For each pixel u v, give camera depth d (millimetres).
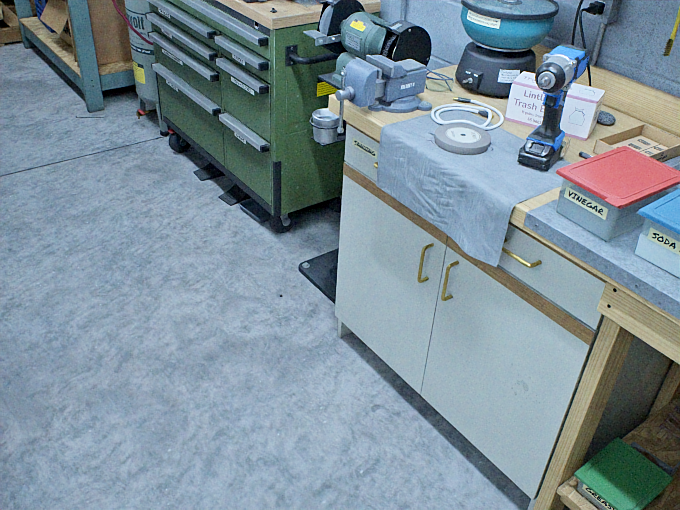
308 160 2650
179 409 2068
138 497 1815
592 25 1849
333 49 2197
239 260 2705
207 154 3046
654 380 1869
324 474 1905
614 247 1296
